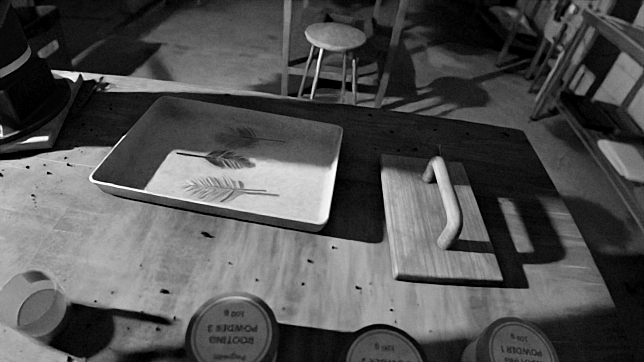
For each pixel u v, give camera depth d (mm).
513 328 294
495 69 3041
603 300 388
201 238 387
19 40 421
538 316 365
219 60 2500
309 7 2882
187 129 519
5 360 256
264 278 362
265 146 513
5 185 398
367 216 442
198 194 430
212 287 347
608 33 1709
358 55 2290
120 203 406
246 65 2491
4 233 349
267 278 362
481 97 2598
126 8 2944
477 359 283
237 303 282
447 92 2579
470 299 373
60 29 1696
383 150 546
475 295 377
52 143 456
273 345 262
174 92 592
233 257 375
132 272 345
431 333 340
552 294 388
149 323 311
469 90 2655
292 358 307
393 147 555
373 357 264
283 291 354
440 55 3087
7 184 399
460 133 610
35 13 1656
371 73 2123
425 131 600
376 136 571
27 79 442
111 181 424
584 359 331
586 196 1903
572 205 1829
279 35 2954
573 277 409
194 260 366
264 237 399
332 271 378
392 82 2579
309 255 389
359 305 353
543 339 288
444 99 2493
